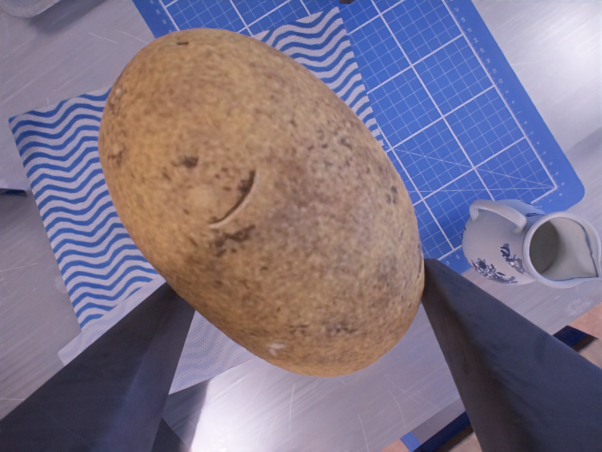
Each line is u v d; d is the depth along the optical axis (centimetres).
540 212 25.3
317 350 8.7
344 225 7.8
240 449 31.9
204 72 7.2
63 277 31.7
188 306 11.4
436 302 10.1
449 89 31.0
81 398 7.6
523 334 8.2
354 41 31.1
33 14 29.9
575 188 31.1
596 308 117.2
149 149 7.2
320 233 7.6
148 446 8.2
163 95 7.2
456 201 31.2
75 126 31.5
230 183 7.1
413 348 31.6
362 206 8.0
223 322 8.6
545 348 7.8
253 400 31.8
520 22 31.1
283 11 31.1
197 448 31.9
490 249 25.8
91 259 31.6
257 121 7.1
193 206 7.2
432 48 31.0
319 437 31.8
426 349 31.6
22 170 31.7
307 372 9.7
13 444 6.8
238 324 8.3
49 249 31.8
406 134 31.1
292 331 8.3
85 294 31.7
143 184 7.4
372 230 8.1
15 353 31.9
